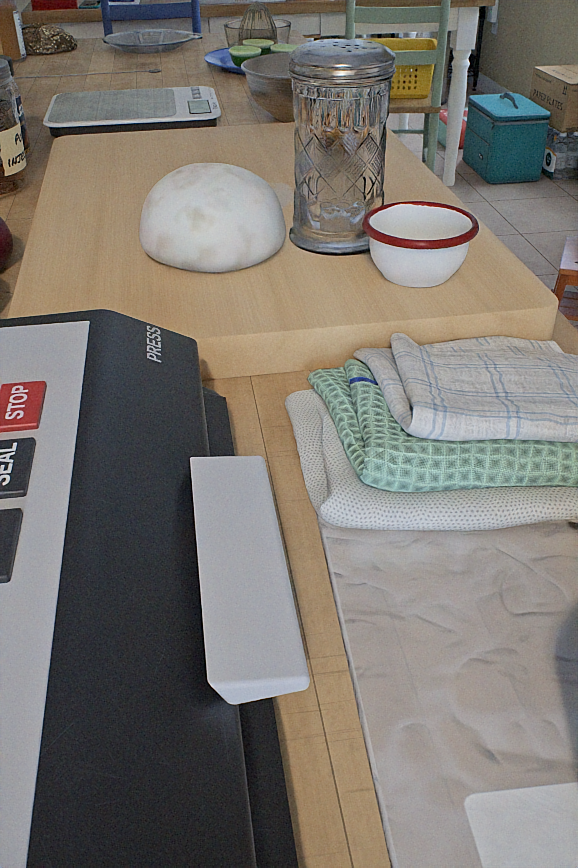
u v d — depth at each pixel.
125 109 1.032
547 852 0.275
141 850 0.205
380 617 0.361
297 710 0.323
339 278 0.580
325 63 0.537
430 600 0.369
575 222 3.226
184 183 0.577
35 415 0.345
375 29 3.197
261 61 1.074
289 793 0.294
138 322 0.439
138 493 0.320
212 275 0.588
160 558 0.295
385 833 0.281
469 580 0.379
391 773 0.299
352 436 0.438
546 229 3.170
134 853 0.203
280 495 0.432
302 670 0.256
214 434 0.425
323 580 0.381
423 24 3.212
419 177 0.762
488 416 0.409
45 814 0.203
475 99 3.679
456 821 0.284
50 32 1.460
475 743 0.309
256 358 0.525
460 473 0.402
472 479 0.404
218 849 0.214
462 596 0.371
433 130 3.002
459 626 0.356
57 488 0.309
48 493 0.307
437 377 0.462
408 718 0.318
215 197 0.567
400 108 2.964
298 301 0.551
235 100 1.154
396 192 0.729
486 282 0.571
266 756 0.273
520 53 4.504
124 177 0.775
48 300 0.558
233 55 1.284
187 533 0.313
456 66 3.320
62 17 2.971
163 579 0.287
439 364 0.482
